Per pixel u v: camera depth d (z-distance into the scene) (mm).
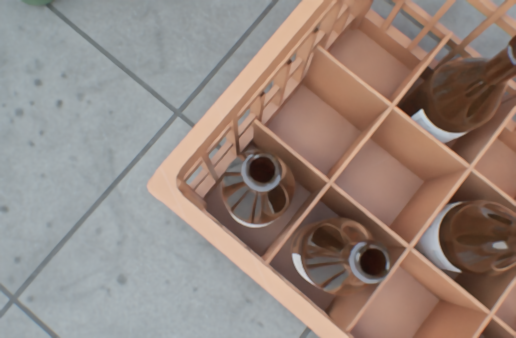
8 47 635
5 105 624
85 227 607
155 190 348
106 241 605
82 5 647
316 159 611
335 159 612
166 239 609
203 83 639
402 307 589
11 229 603
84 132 623
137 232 608
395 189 609
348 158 488
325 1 383
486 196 520
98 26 644
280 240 486
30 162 615
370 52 634
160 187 348
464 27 665
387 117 527
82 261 601
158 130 628
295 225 477
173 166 351
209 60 644
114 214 610
